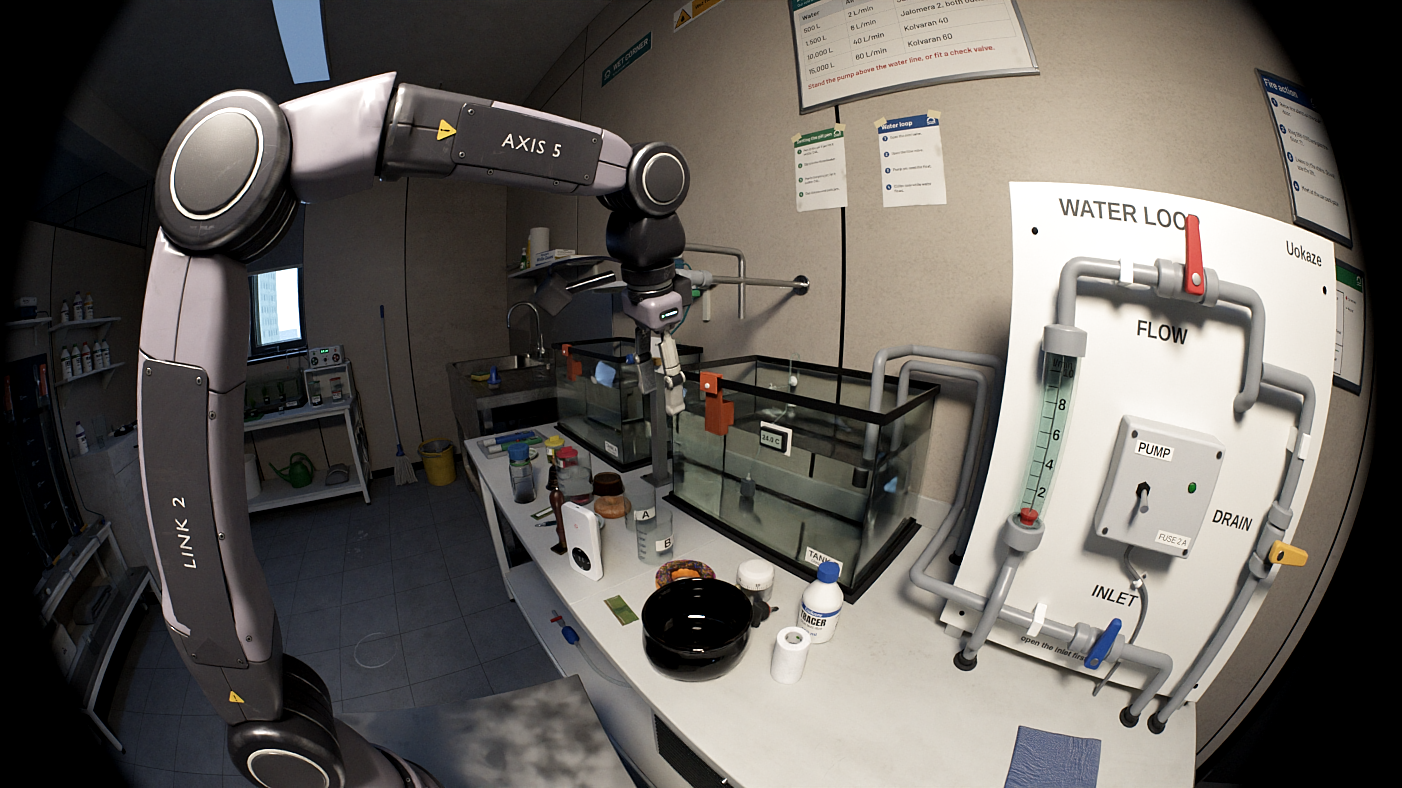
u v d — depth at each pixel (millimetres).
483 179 196
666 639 512
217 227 79
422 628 1229
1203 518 147
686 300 355
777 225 990
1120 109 294
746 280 825
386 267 2359
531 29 1560
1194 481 163
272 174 94
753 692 419
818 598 485
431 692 938
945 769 247
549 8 1398
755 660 475
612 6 1407
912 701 360
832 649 480
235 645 85
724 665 424
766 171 980
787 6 775
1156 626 190
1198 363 176
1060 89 379
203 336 86
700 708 397
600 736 443
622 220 294
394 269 2404
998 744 249
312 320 2038
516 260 2766
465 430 1866
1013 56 419
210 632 73
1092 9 228
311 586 1245
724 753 330
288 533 1580
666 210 282
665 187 268
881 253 787
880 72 655
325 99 105
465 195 2635
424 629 1227
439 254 2613
